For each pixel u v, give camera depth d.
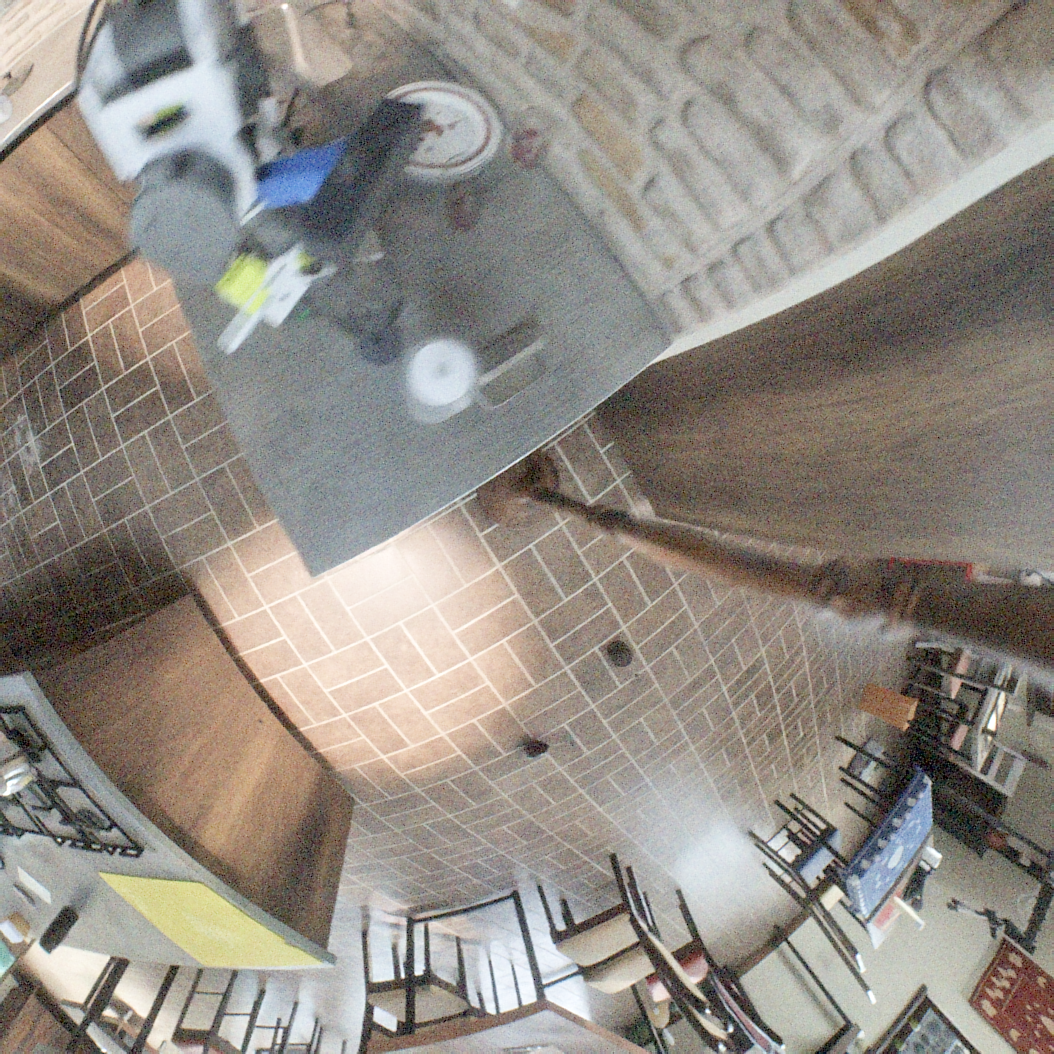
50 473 1.307
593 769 0.967
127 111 0.169
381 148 0.212
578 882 0.615
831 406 0.429
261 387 0.524
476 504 1.318
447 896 0.643
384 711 1.100
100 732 0.414
